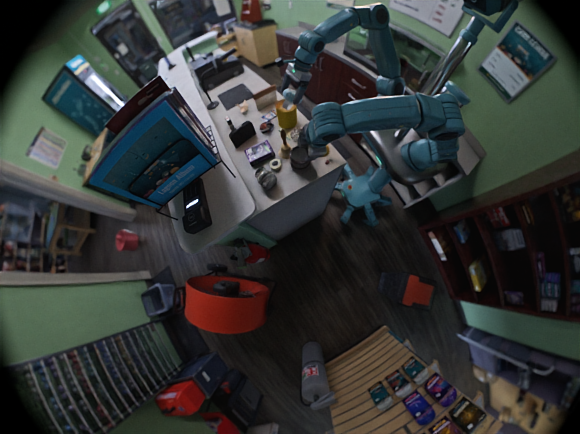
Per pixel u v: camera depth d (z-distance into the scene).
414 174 0.569
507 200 0.476
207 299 0.738
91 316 0.543
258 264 1.501
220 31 1.610
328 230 1.546
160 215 1.633
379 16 0.199
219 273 1.490
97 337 0.503
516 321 0.496
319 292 1.439
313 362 1.003
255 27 1.310
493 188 0.698
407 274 1.019
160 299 1.426
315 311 1.406
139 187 0.253
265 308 0.994
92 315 0.556
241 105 0.794
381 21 0.214
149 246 1.560
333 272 1.471
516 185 0.442
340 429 0.499
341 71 1.057
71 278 0.479
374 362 0.936
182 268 1.504
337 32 0.257
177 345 1.291
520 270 0.577
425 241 1.474
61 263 1.312
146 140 0.187
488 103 0.420
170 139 0.225
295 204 0.833
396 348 0.929
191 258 1.523
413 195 1.474
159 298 1.427
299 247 1.522
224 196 0.451
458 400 0.274
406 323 1.336
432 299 0.970
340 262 1.486
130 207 1.585
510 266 0.676
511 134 0.380
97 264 1.523
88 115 0.697
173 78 0.662
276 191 0.672
